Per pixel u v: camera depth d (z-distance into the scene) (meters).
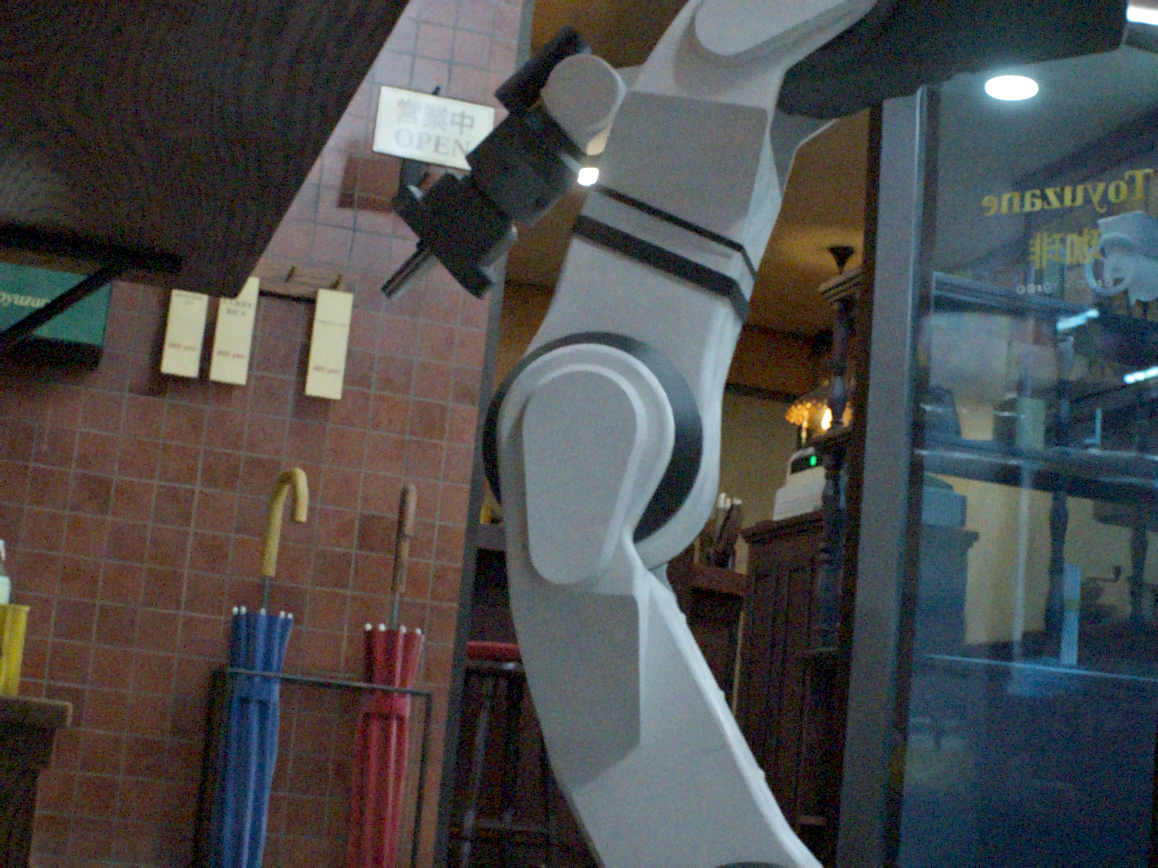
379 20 0.851
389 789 2.876
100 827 2.865
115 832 2.872
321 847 2.985
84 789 2.865
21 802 1.526
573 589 1.024
